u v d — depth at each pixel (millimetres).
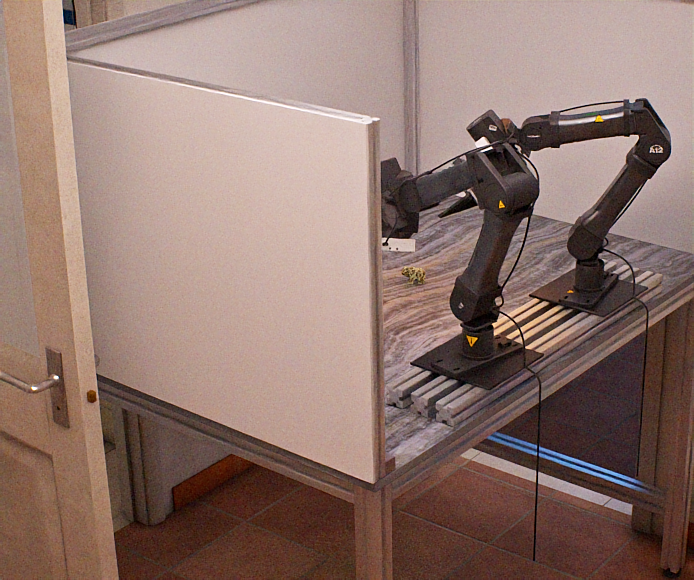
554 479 4249
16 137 2459
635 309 3198
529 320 3089
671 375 3767
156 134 2614
